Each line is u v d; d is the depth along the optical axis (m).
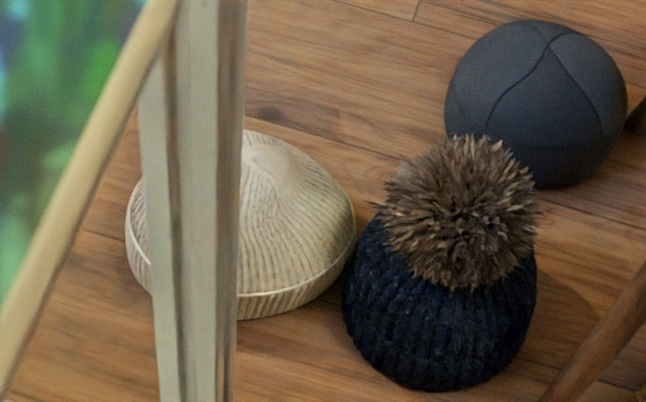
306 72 1.479
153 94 0.614
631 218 1.400
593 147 1.364
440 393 1.276
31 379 1.257
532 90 1.324
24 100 0.372
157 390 1.259
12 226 0.350
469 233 1.135
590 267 1.364
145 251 1.262
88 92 0.375
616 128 1.370
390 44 1.509
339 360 1.289
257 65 1.481
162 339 0.825
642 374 1.299
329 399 1.266
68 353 1.274
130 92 0.404
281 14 1.524
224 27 0.568
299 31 1.511
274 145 1.234
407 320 1.204
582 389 1.190
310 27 1.516
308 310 1.317
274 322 1.307
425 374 1.249
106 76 0.379
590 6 1.562
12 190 0.356
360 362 1.289
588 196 1.412
